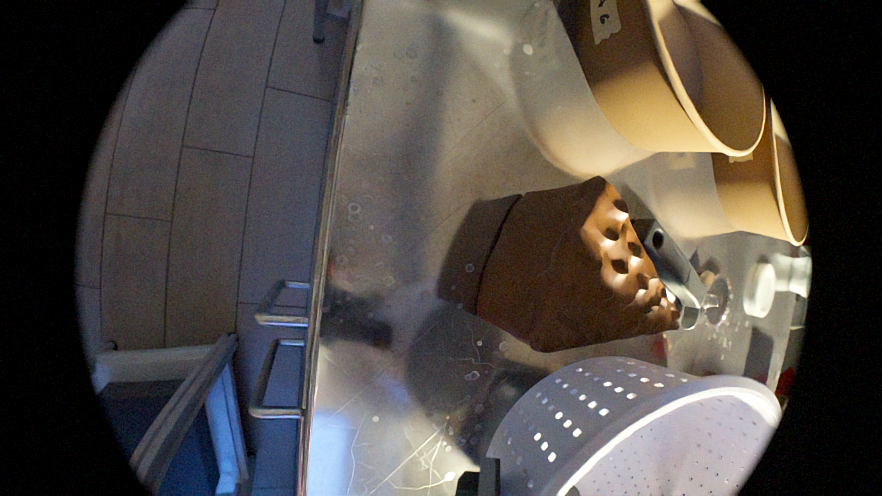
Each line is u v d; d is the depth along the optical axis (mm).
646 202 244
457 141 179
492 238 194
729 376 85
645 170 241
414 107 168
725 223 298
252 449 957
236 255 892
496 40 182
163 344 835
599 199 139
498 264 181
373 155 163
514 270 165
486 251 194
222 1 782
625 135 224
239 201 879
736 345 338
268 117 882
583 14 193
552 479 79
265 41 850
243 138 864
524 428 114
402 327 179
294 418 271
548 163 204
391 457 185
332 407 169
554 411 109
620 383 104
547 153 203
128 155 748
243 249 897
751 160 240
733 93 227
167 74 759
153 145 773
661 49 148
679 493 141
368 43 155
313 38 884
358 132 159
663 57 149
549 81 198
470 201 186
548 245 149
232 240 883
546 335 136
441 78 172
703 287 261
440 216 180
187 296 851
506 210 196
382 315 174
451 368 193
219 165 848
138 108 741
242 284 906
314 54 906
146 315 811
